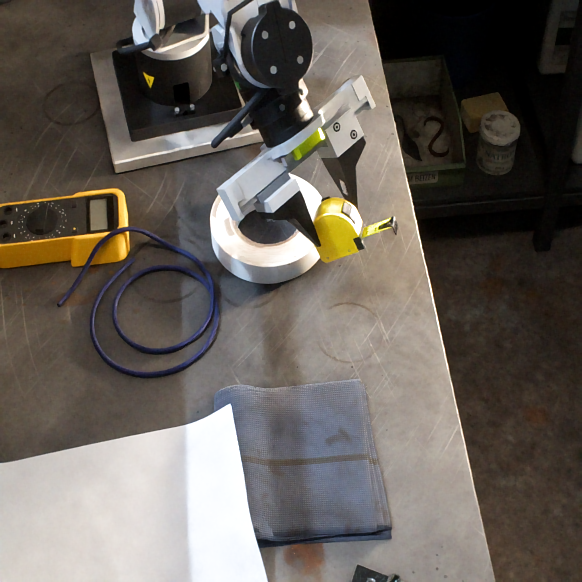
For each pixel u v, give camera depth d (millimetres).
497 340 2339
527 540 2055
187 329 1171
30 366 1143
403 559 1008
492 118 2378
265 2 1031
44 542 1020
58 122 1370
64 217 1229
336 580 996
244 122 1081
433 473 1063
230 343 1160
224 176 1311
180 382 1130
